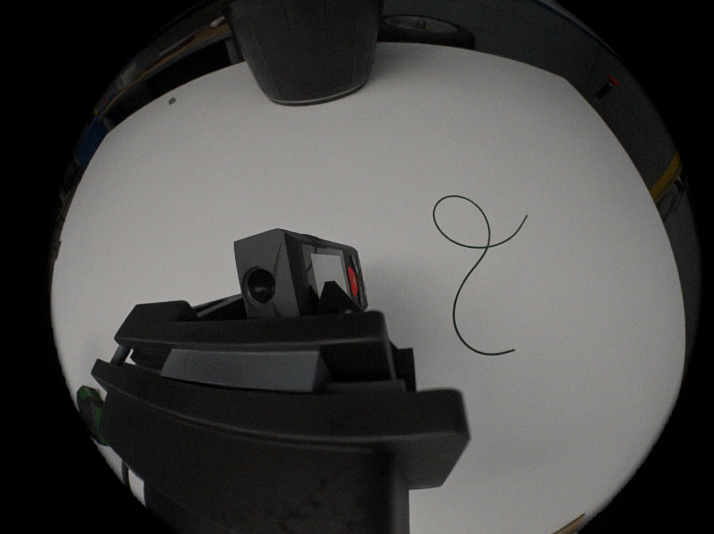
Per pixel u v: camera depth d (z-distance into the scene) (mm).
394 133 371
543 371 242
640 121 765
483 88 446
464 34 780
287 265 86
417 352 254
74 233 323
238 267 89
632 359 237
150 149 393
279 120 390
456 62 497
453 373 245
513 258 293
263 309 88
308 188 328
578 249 300
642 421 192
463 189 330
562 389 233
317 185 330
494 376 243
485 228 308
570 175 355
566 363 244
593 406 220
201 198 328
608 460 182
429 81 444
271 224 308
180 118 428
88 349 229
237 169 346
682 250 1266
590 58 903
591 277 284
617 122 1032
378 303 272
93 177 397
